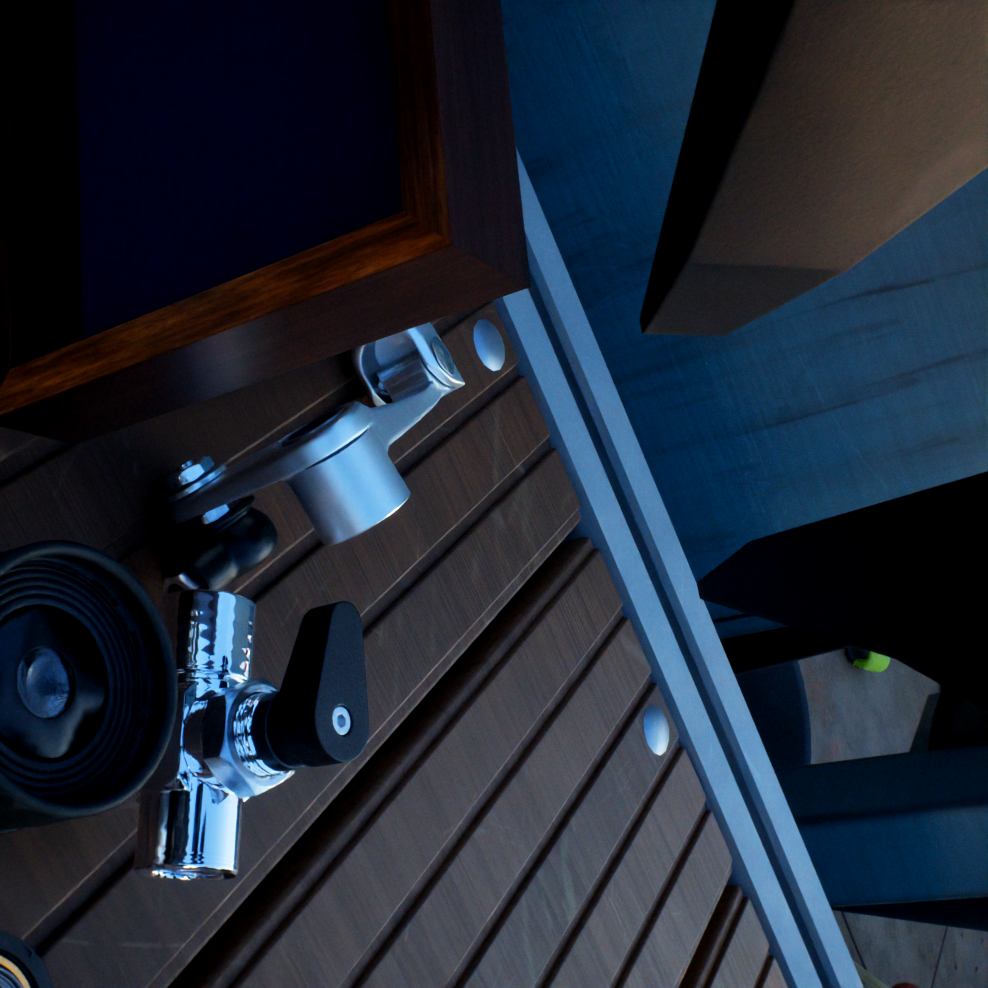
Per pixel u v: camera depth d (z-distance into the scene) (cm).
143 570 31.0
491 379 44.7
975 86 10.5
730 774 52.3
